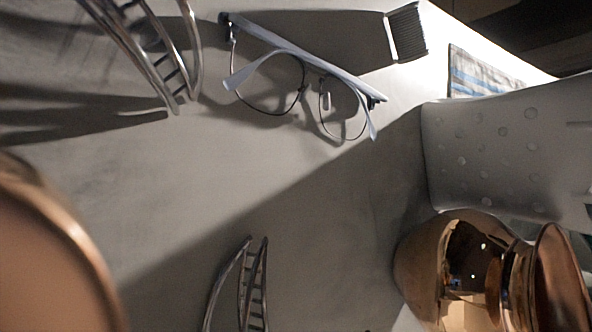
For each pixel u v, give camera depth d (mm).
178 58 136
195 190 153
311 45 206
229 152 166
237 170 169
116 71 131
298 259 198
